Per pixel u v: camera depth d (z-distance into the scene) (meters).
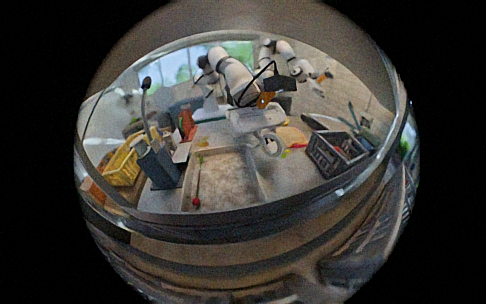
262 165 0.386
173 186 0.303
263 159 0.410
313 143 0.367
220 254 0.100
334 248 0.082
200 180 0.334
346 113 0.807
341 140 0.430
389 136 0.287
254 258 0.097
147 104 1.573
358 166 0.238
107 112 0.647
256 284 0.065
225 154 0.434
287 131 0.516
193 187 0.312
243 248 0.108
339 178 0.224
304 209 0.834
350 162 0.220
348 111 0.767
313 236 0.109
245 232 0.722
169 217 0.167
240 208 0.174
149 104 1.646
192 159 0.379
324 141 0.306
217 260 0.093
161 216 0.161
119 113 1.084
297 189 0.303
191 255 0.092
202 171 0.365
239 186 0.319
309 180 0.325
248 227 0.754
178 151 0.367
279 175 0.349
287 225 0.908
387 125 0.287
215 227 0.232
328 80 0.875
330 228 0.107
